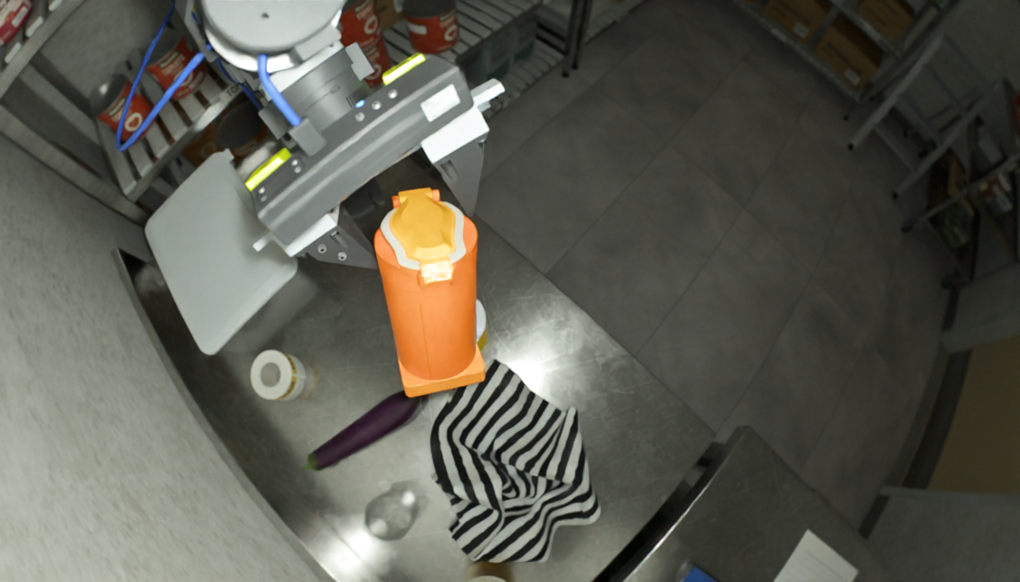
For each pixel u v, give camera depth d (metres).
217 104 0.681
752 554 0.541
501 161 1.736
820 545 0.532
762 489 0.573
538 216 1.665
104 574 0.200
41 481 0.203
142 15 0.726
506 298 0.671
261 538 0.445
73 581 0.165
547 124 1.786
